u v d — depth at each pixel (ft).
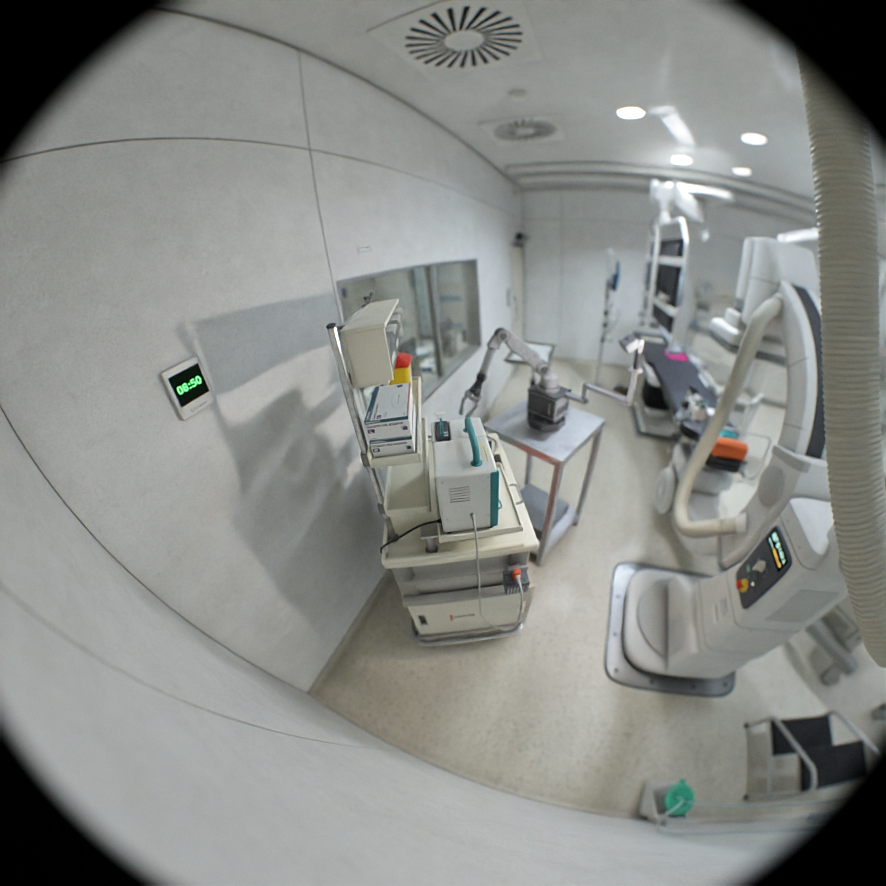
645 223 11.160
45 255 0.859
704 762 2.580
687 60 1.589
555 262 14.294
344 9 1.265
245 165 2.112
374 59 2.359
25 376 0.969
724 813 1.710
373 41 1.948
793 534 2.051
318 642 4.691
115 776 0.201
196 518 2.616
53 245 0.887
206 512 2.729
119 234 1.348
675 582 4.838
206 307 2.348
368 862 0.428
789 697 2.742
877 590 0.621
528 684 4.553
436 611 4.265
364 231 4.129
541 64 2.588
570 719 3.895
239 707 1.286
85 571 0.963
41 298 0.945
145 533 2.077
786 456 2.471
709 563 5.795
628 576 6.035
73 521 1.316
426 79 3.087
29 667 0.212
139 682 0.637
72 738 0.186
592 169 7.558
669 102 2.864
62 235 0.921
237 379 2.887
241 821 0.352
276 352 3.301
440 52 2.342
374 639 5.538
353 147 3.306
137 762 0.291
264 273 2.850
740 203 7.167
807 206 4.480
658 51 1.634
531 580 6.399
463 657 5.135
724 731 2.864
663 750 3.019
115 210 1.227
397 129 3.957
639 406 11.481
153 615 1.550
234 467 3.025
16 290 0.740
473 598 4.001
